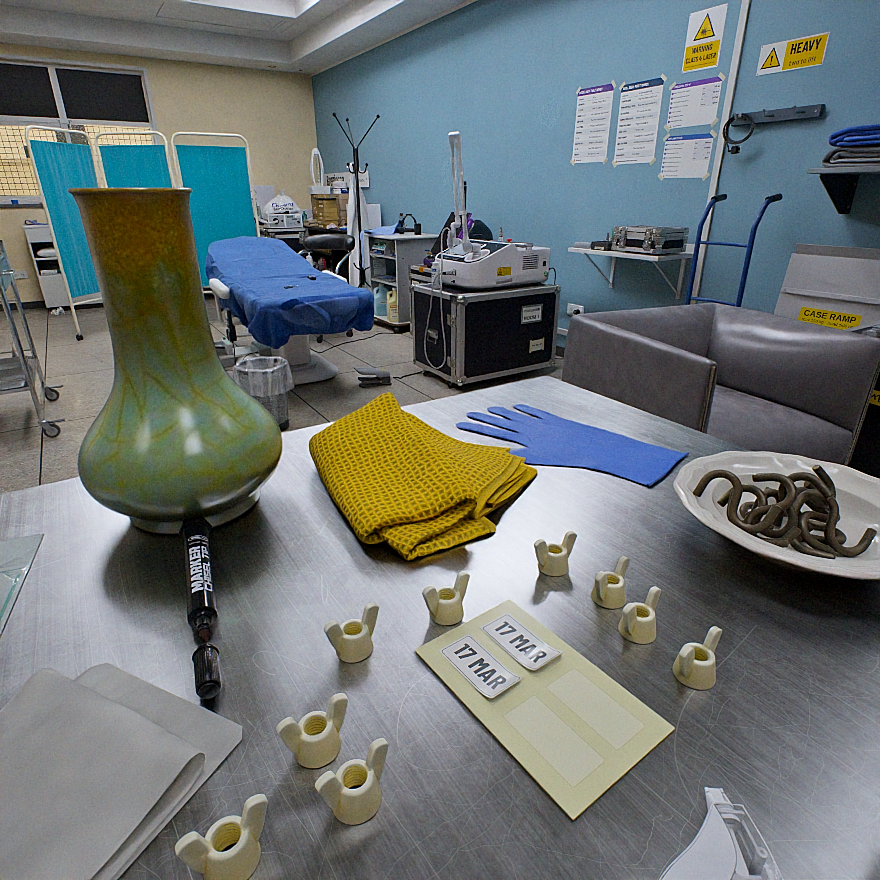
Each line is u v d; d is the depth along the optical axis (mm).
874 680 295
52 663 309
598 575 338
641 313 2100
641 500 469
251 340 4746
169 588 367
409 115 5229
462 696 285
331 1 4864
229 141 6592
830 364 1773
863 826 228
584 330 1972
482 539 417
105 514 453
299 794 241
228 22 5450
